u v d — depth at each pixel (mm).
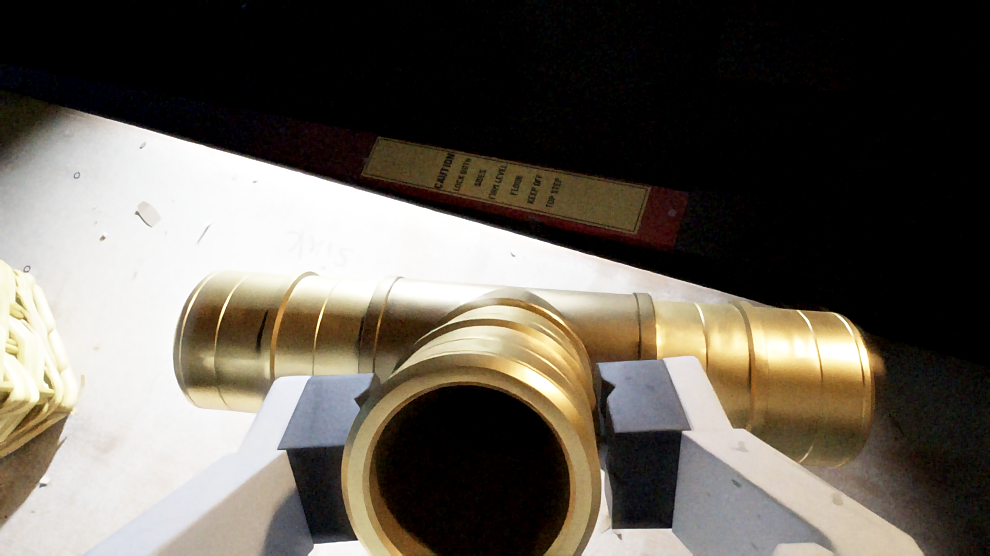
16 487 453
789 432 108
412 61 1686
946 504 357
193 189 511
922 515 357
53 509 444
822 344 110
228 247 488
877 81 1451
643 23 1604
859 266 1327
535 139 1550
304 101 1702
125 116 1094
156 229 504
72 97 1151
